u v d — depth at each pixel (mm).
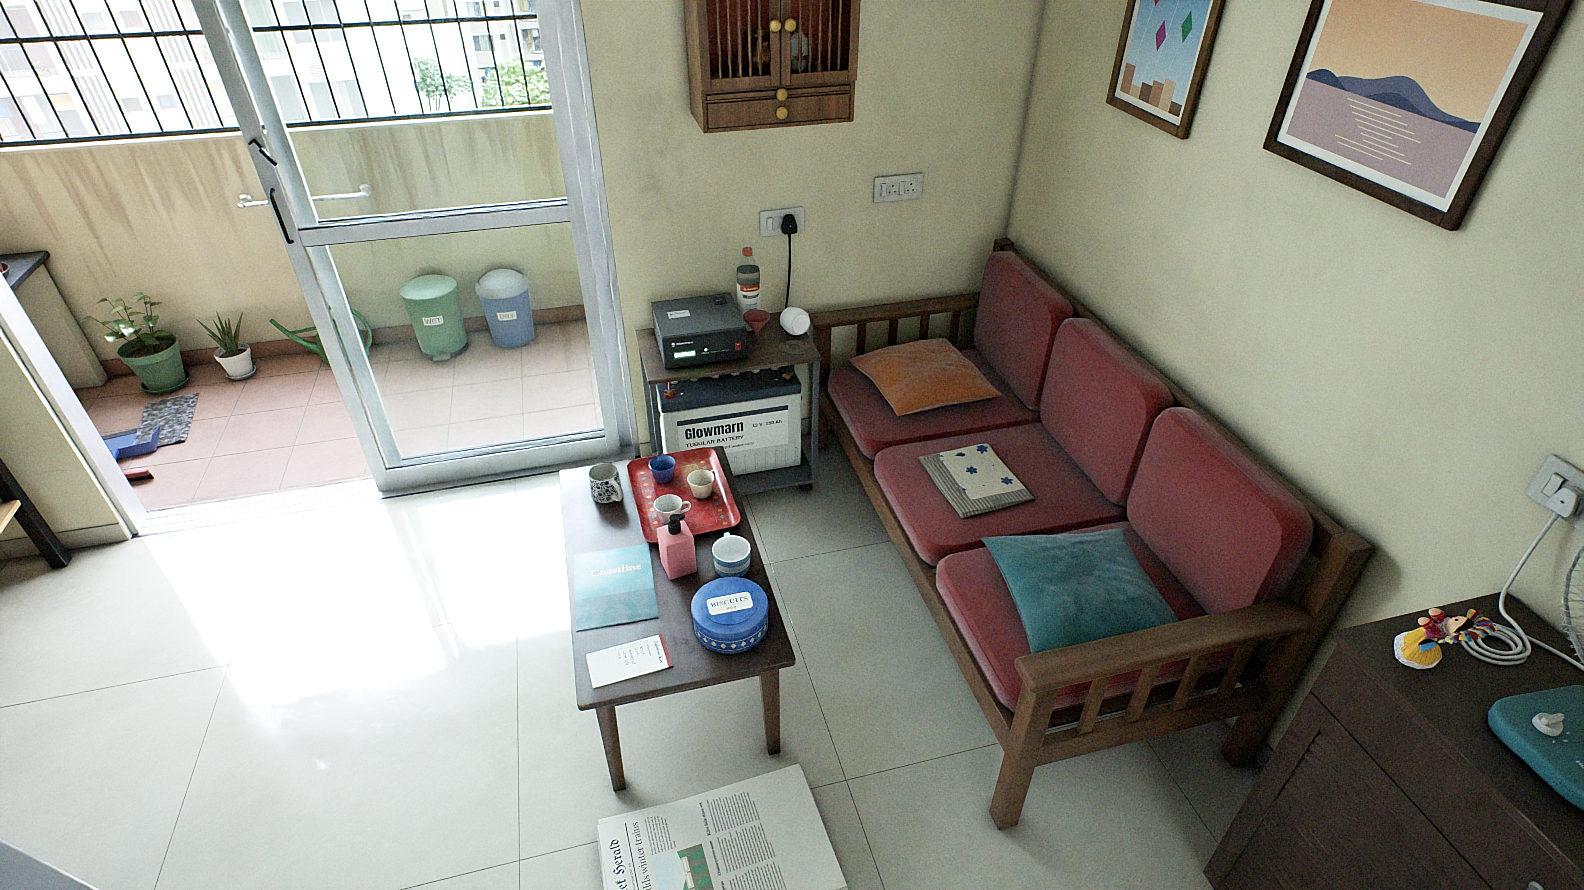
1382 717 1429
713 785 2232
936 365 2902
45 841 2116
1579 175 1356
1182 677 2085
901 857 2078
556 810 2177
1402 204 1629
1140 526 2356
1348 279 1791
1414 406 1690
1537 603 1521
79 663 2556
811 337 3227
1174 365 2369
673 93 2584
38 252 3489
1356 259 1765
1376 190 1677
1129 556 2191
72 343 3654
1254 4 1916
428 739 2344
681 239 2864
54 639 2631
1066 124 2691
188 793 2217
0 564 2893
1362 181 1703
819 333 3078
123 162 3393
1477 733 1320
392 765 2280
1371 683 1440
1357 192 1739
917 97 2785
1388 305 1711
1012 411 2897
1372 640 1467
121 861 2075
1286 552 1882
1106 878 2037
